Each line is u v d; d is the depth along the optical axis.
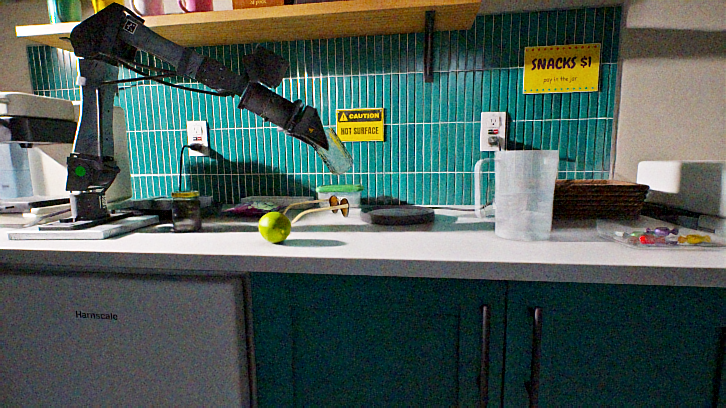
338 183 1.206
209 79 0.769
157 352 0.694
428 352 0.636
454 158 1.140
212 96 1.229
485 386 0.575
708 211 0.777
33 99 0.872
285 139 1.212
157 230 0.819
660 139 1.049
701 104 1.022
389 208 0.993
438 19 0.996
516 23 1.062
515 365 0.608
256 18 0.972
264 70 0.775
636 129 1.054
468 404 0.630
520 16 1.060
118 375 0.714
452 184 1.152
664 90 1.031
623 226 0.785
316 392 0.678
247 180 1.250
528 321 0.595
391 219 0.828
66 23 1.053
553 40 1.054
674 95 1.029
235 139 1.237
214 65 0.766
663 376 0.584
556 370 0.607
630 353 0.586
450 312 0.612
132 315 0.691
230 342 0.669
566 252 0.588
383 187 1.186
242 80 0.791
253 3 1.031
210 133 1.246
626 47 1.030
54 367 0.735
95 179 0.790
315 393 0.679
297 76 1.178
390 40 1.121
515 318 0.597
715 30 0.993
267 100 0.792
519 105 1.091
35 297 0.718
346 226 0.832
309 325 0.662
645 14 1.012
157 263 0.635
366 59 1.139
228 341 0.668
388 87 1.140
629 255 0.566
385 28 1.061
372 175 1.185
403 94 1.136
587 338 0.593
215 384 0.685
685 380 0.579
